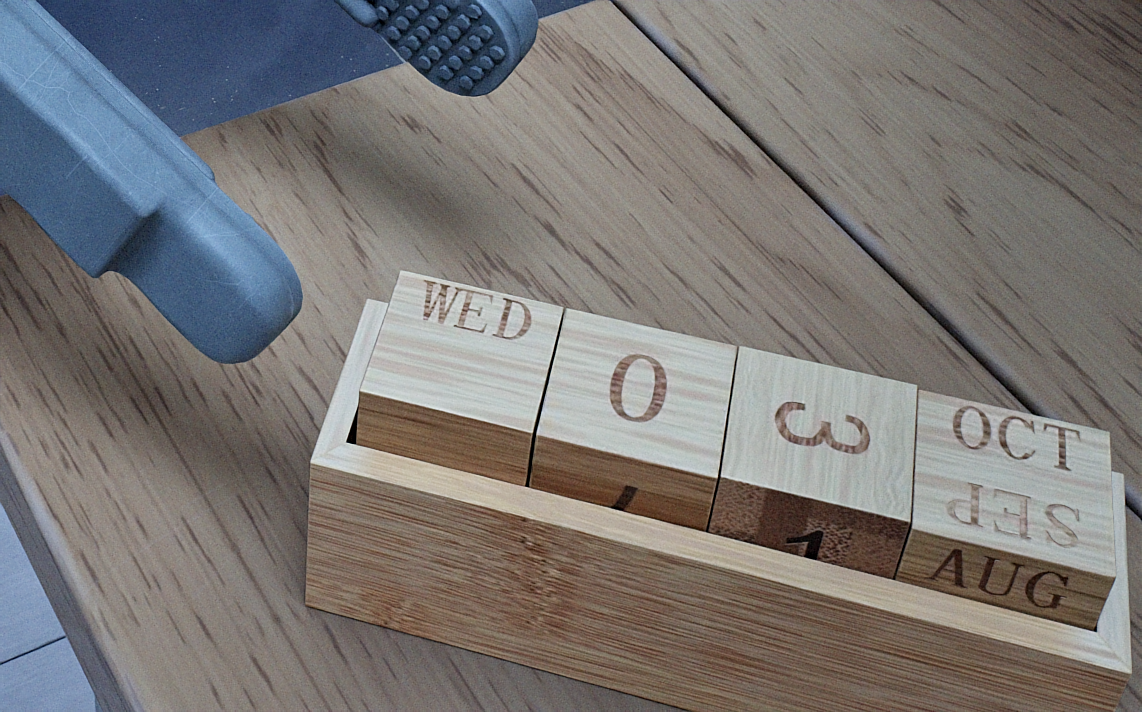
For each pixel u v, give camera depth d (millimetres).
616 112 498
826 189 478
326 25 1691
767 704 367
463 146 489
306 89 1630
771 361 364
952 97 502
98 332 445
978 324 446
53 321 447
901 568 345
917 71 509
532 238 466
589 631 370
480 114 498
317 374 435
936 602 344
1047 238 466
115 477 415
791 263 460
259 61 1656
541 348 367
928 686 351
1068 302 451
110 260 357
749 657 361
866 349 441
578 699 377
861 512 340
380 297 452
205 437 423
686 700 374
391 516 368
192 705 376
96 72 351
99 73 351
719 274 457
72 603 399
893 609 343
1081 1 530
